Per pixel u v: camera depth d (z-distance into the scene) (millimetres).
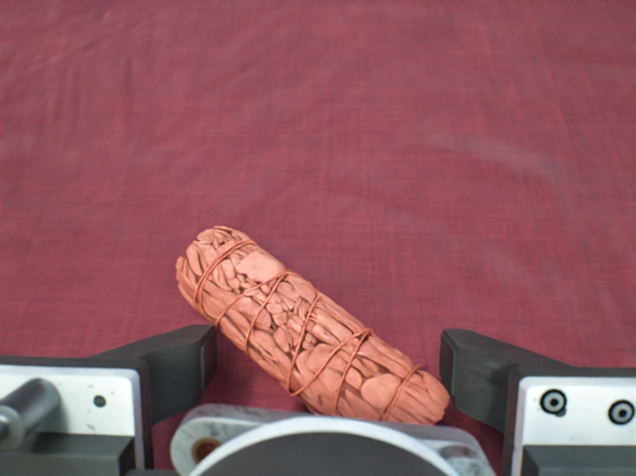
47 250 222
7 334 202
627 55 266
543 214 217
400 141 243
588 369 105
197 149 248
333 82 267
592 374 102
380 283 204
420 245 212
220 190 234
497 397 143
